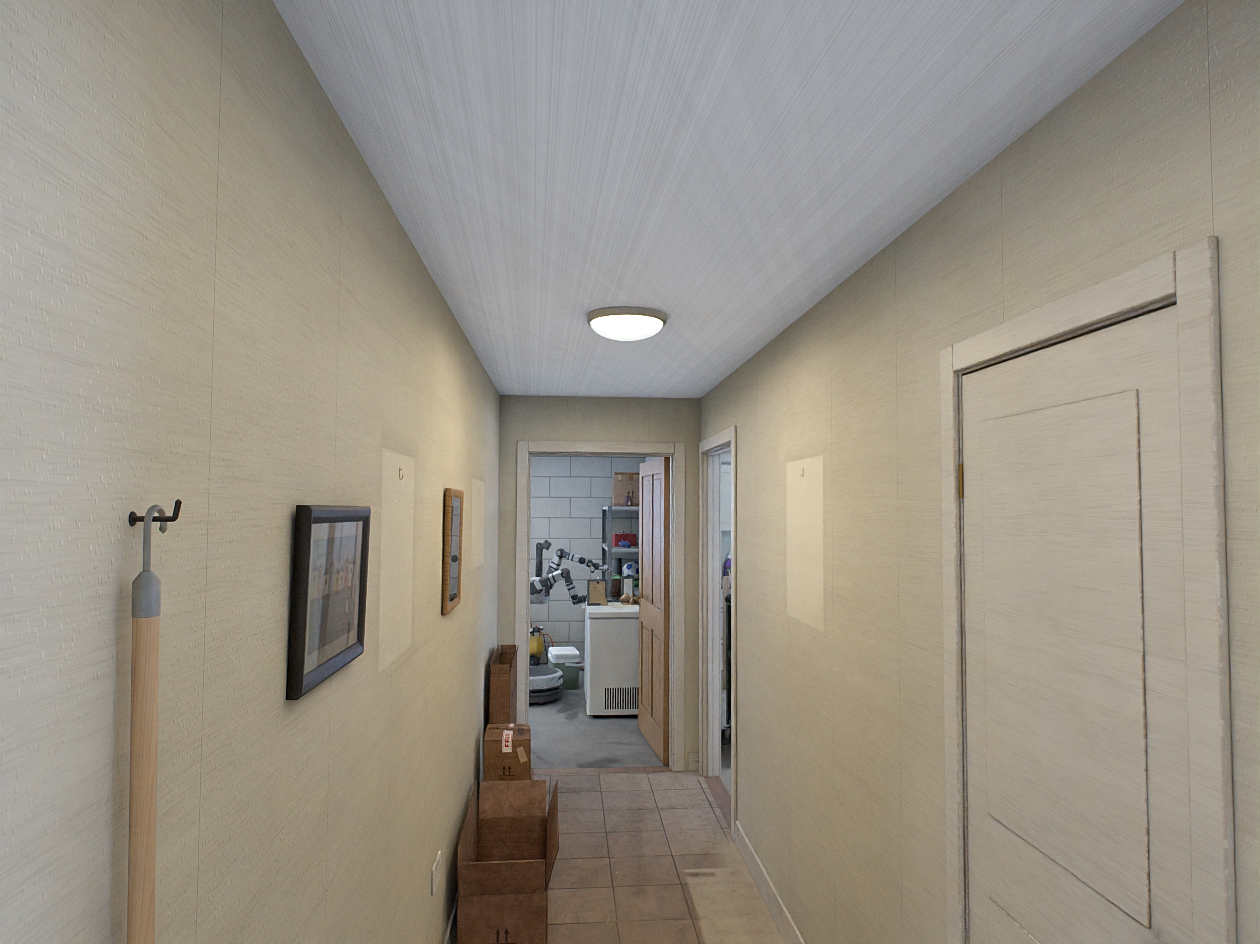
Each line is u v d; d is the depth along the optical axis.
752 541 3.797
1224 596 1.068
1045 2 1.160
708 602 5.118
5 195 0.616
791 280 2.571
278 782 1.218
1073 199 1.406
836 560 2.619
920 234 2.015
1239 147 1.059
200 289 0.945
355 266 1.633
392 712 2.023
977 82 1.378
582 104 1.459
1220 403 1.080
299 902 1.320
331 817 1.498
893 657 2.158
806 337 2.968
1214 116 1.100
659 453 5.265
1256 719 1.025
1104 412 1.316
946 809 1.820
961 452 1.798
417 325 2.314
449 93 1.423
